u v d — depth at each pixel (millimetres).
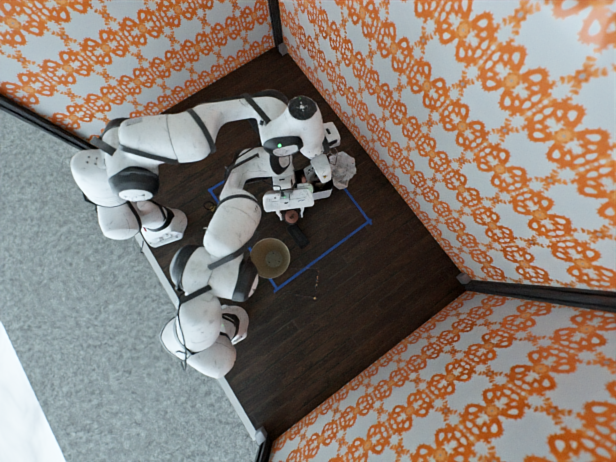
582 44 383
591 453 380
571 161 489
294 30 1108
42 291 1974
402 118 839
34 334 1917
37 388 1851
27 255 2023
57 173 2148
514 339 675
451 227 968
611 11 342
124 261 2018
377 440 662
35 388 1851
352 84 971
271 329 1060
